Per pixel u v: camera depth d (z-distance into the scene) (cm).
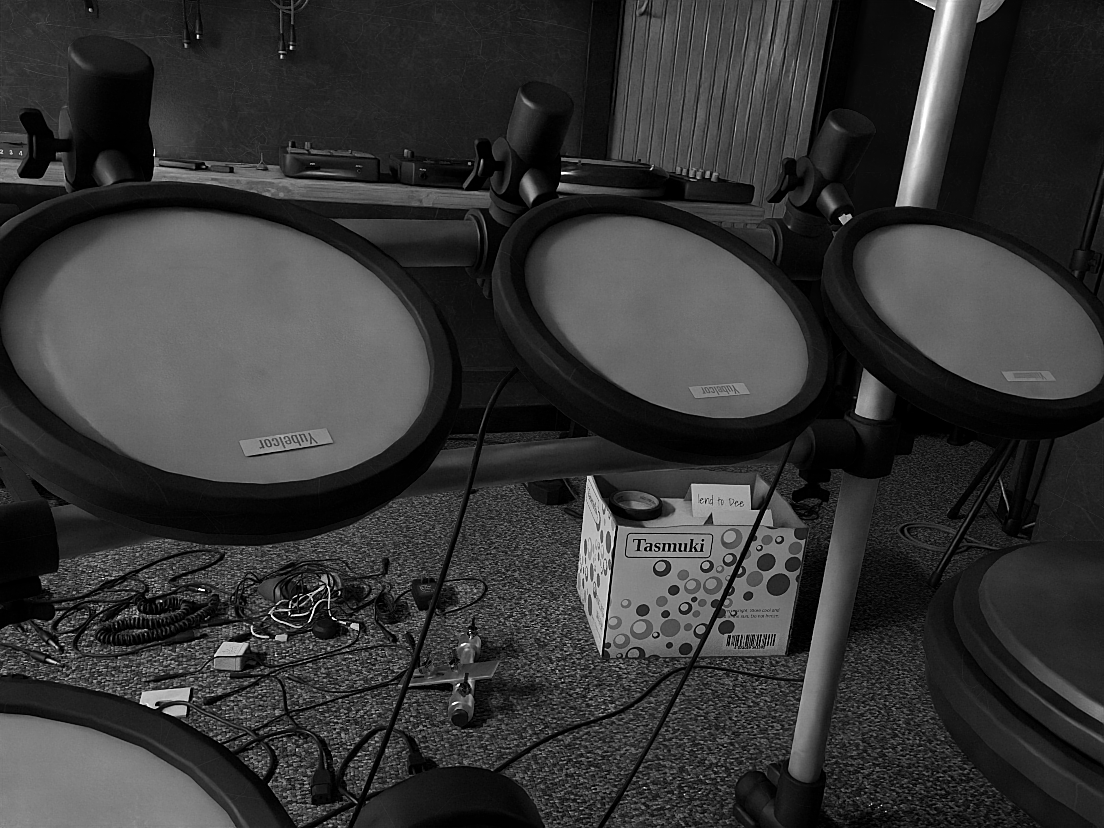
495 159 75.1
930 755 140.7
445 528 200.1
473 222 77.3
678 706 146.8
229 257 48.5
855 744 141.6
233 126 214.6
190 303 45.2
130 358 41.5
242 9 207.7
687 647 159.2
